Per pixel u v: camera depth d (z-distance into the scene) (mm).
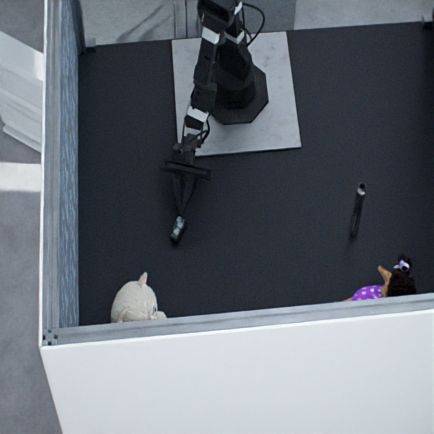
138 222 2696
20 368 3496
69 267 2405
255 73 2917
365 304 1880
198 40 2986
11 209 3803
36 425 3397
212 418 2127
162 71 2940
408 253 2660
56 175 2009
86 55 2966
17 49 3646
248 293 2599
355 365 2007
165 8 3681
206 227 2691
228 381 2002
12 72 3651
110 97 2893
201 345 1877
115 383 1960
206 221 2700
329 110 2880
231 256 2650
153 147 2812
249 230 2688
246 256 2650
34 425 3397
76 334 1851
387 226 2698
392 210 2723
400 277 2360
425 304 1881
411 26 3034
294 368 1989
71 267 2453
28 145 3937
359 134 2841
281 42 2986
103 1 3610
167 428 2143
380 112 2879
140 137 2828
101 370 1913
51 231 1956
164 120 2856
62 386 1947
